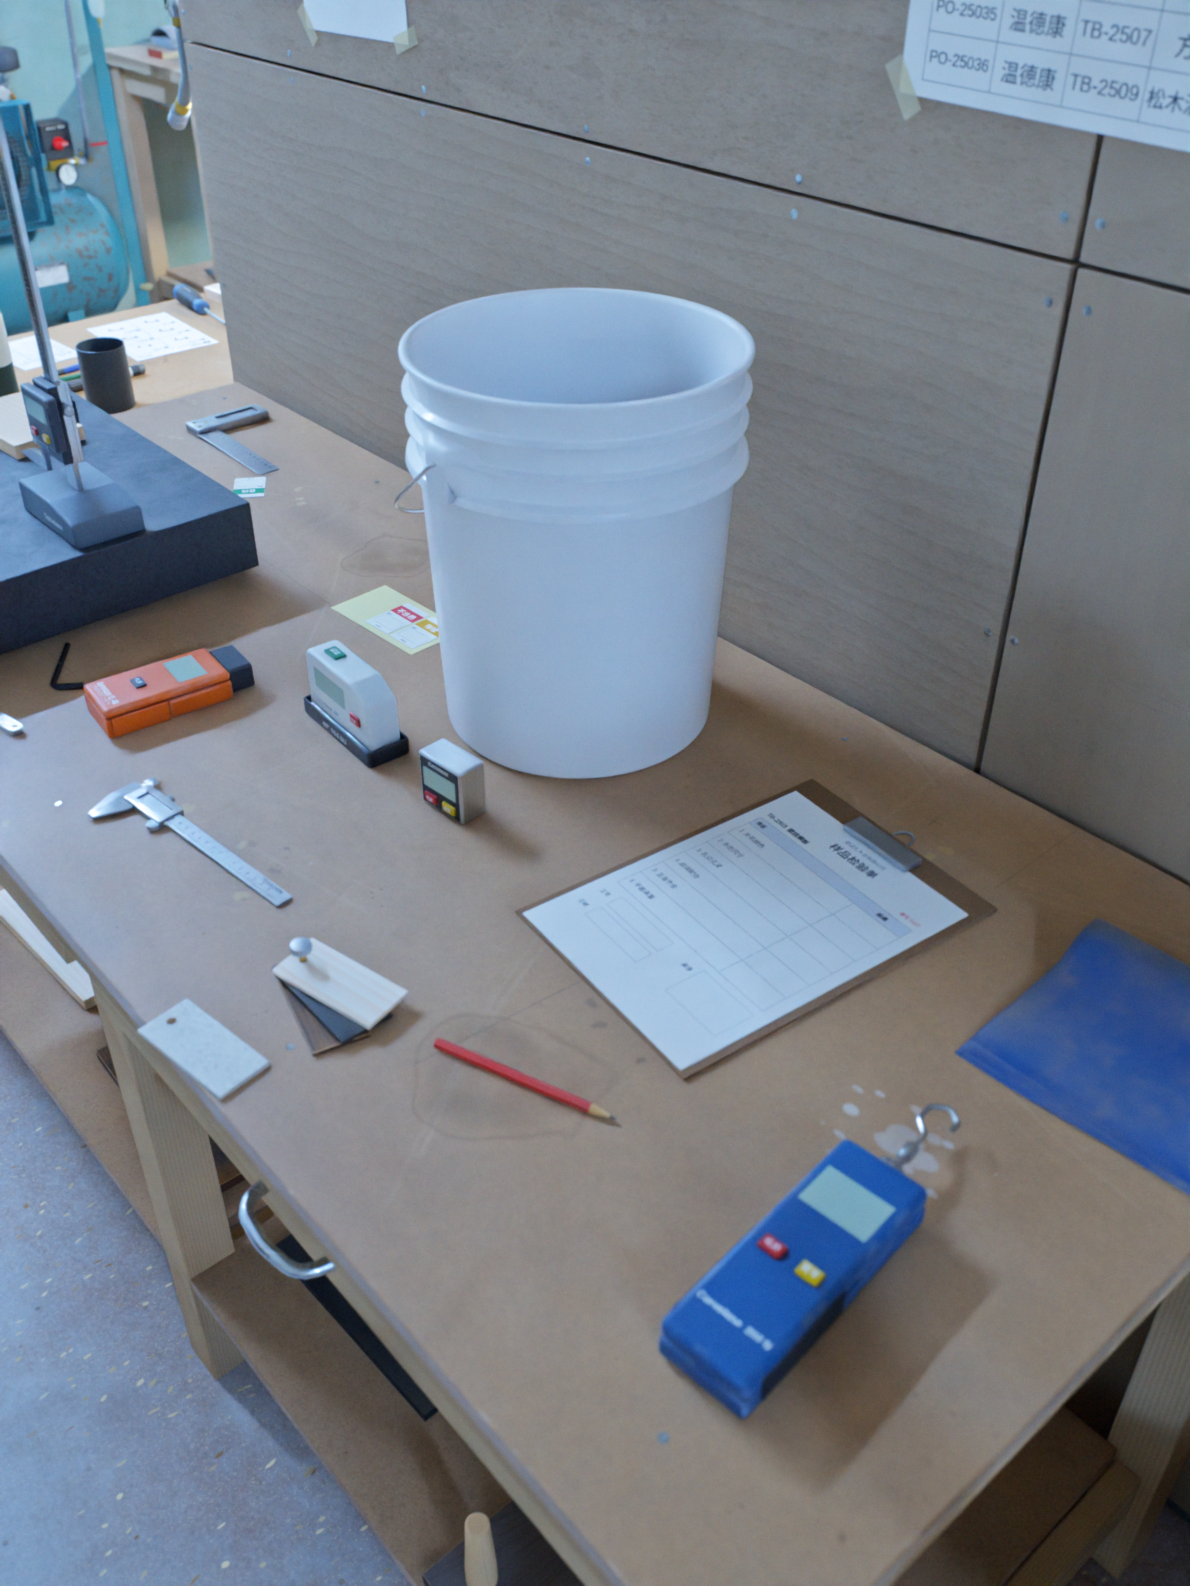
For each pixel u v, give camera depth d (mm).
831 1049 1055
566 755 1314
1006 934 1156
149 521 1573
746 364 1175
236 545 1627
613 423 1117
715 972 1116
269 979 1117
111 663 1506
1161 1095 1011
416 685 1469
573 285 1527
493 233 1596
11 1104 2088
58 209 4193
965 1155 975
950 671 1332
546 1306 881
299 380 2060
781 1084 1027
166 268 4856
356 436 1998
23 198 4035
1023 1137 987
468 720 1350
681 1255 910
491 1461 961
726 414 1174
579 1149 980
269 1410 1701
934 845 1251
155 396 2243
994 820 1280
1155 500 1106
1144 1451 1423
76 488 1553
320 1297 1582
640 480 1154
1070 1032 1061
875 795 1311
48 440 1491
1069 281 1093
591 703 1278
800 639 1470
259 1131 994
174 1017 1078
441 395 1151
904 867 1210
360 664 1354
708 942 1144
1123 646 1179
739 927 1159
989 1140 985
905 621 1351
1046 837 1259
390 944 1149
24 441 1712
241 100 1889
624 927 1159
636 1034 1068
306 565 1687
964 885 1202
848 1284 858
